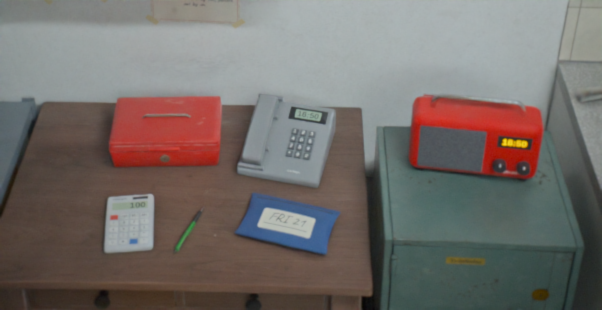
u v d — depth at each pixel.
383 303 2.112
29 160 2.362
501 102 2.063
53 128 2.453
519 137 2.058
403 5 2.356
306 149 2.318
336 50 2.436
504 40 2.399
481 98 2.068
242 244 2.143
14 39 2.456
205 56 2.462
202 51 2.454
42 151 2.386
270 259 2.109
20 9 2.406
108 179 2.307
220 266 2.095
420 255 2.030
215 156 2.316
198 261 2.107
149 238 2.142
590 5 2.324
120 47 2.457
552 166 2.177
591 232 2.134
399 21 2.381
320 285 2.054
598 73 2.375
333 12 2.374
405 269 2.055
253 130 2.322
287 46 2.435
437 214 2.062
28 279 2.076
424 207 2.078
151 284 2.064
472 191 2.115
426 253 2.027
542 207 2.079
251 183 2.292
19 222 2.203
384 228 2.033
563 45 2.389
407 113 2.536
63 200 2.255
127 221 2.176
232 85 2.509
